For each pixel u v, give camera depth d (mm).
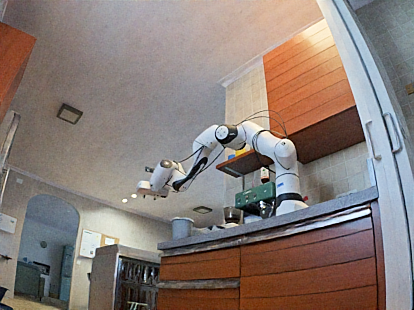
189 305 1296
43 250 8739
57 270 8846
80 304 4989
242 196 1700
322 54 1523
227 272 1202
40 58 2492
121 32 2290
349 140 1541
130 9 2072
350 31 1090
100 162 4540
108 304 2090
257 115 2330
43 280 5644
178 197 5729
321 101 1435
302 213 1010
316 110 1443
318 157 1734
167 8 2077
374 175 839
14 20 1996
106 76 2796
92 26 2204
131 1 1999
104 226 6000
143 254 2413
